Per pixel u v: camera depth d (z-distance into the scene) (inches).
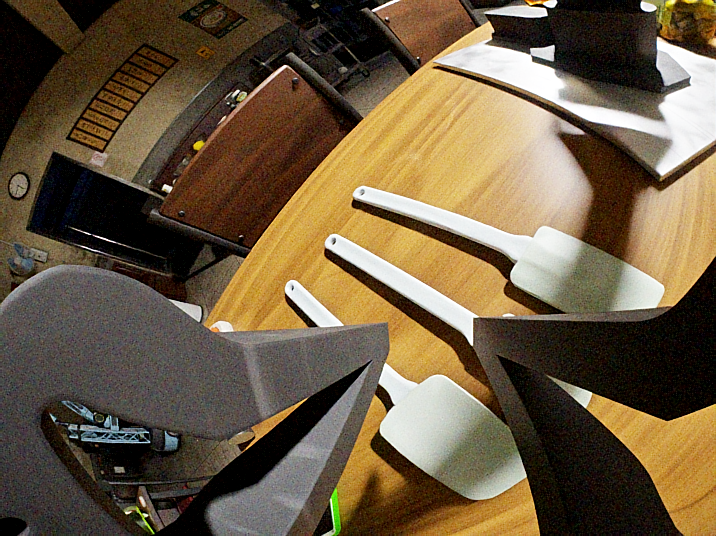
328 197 10.48
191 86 57.60
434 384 4.96
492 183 6.22
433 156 7.80
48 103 23.41
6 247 38.82
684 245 2.46
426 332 6.17
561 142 5.04
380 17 8.49
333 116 13.59
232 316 12.15
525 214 5.44
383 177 8.90
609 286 3.58
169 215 12.48
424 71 10.01
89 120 41.75
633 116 3.00
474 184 6.57
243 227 15.94
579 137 4.66
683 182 2.30
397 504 4.67
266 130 12.25
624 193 3.74
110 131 50.45
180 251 132.38
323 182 11.16
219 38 46.96
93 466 86.32
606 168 4.10
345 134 14.97
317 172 11.84
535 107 5.71
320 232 9.96
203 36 42.95
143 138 60.94
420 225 7.29
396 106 10.13
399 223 7.78
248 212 15.41
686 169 2.12
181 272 107.64
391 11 8.24
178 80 52.91
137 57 35.17
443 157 7.53
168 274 100.48
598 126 3.95
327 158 11.81
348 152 10.90
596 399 3.25
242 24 45.78
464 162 6.97
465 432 4.30
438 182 7.36
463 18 10.10
